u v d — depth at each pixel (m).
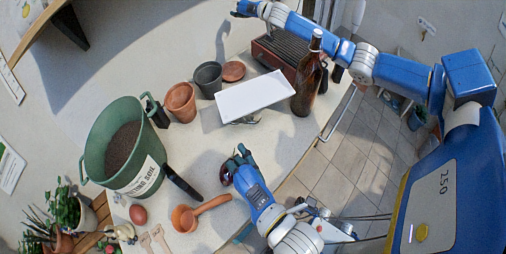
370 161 1.263
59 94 0.283
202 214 0.416
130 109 0.452
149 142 0.390
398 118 1.488
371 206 1.026
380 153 1.288
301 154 0.506
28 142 0.183
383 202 1.013
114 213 0.391
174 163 0.511
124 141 0.426
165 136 0.573
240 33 0.797
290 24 0.469
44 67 0.205
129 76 0.492
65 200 0.313
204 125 0.594
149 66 0.540
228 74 0.735
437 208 0.107
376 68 0.353
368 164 1.250
